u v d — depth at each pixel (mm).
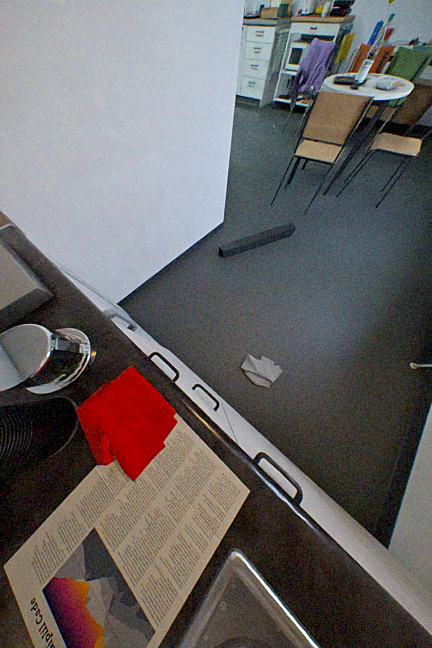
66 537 198
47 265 396
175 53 610
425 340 1130
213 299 1318
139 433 231
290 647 164
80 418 234
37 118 482
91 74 502
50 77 456
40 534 200
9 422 173
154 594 178
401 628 166
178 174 939
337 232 1620
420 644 162
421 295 1285
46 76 450
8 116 447
